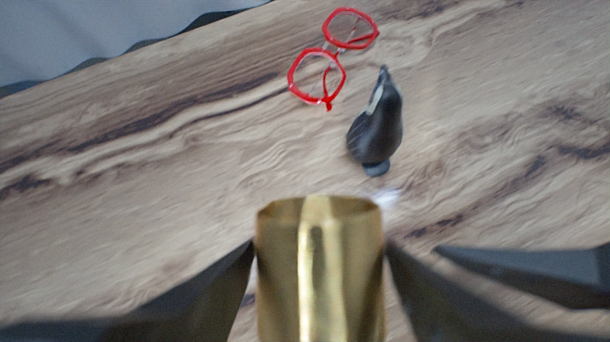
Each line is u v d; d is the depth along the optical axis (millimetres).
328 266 93
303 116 269
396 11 315
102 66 303
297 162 252
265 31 312
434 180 240
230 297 95
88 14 260
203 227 233
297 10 322
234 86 286
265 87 284
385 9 317
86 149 265
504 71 279
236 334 203
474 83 275
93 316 54
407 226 227
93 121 277
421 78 280
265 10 324
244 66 295
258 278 111
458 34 299
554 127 254
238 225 233
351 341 95
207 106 278
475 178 240
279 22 316
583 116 257
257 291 113
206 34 314
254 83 286
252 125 268
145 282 219
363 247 98
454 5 315
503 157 246
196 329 74
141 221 237
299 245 94
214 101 280
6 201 249
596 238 218
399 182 241
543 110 261
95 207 244
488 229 224
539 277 105
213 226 233
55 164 261
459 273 213
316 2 326
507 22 303
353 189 240
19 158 265
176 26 310
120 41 299
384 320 108
